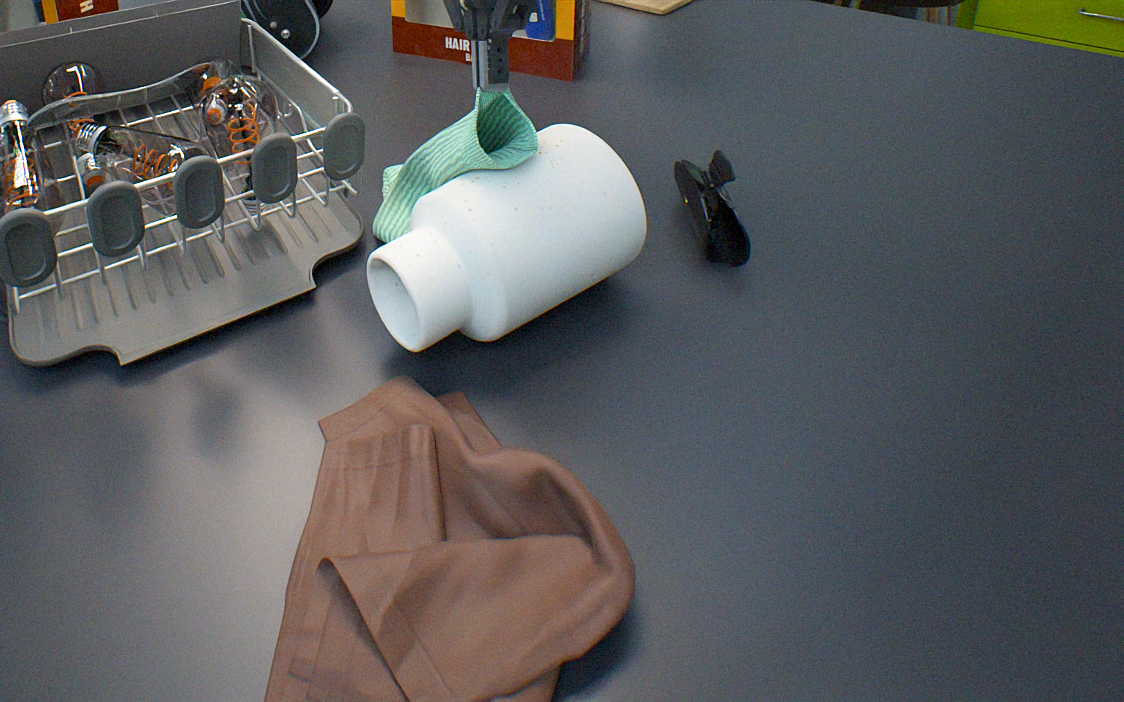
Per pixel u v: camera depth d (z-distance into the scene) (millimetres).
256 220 652
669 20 1101
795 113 803
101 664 348
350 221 645
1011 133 732
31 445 468
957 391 455
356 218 649
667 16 1118
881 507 391
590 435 445
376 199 705
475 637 336
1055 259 559
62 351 524
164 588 379
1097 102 777
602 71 945
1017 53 905
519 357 507
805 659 330
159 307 560
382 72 995
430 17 1123
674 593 359
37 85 772
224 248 619
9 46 749
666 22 1094
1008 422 433
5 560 399
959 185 657
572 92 894
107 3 921
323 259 602
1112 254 559
